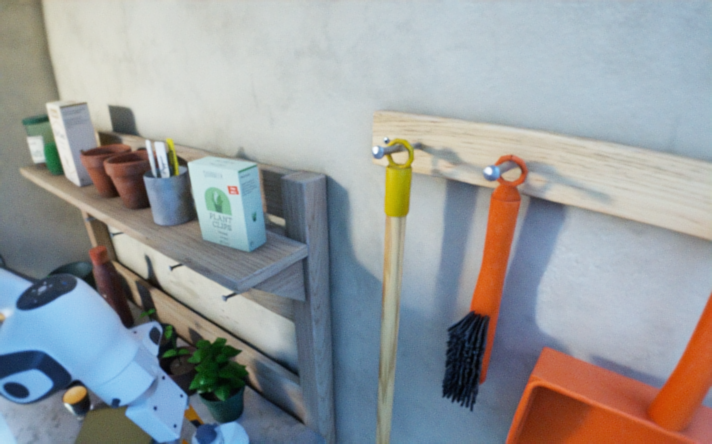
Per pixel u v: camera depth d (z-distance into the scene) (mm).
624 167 304
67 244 1124
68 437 696
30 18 848
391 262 430
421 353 553
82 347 418
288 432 737
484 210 411
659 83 277
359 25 407
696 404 258
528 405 399
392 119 414
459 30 351
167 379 567
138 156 660
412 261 496
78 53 819
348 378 685
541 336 430
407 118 403
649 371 370
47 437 691
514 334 450
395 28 386
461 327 398
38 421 721
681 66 263
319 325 613
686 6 242
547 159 339
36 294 399
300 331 627
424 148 406
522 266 411
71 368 429
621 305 364
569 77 315
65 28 817
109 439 671
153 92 690
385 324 475
